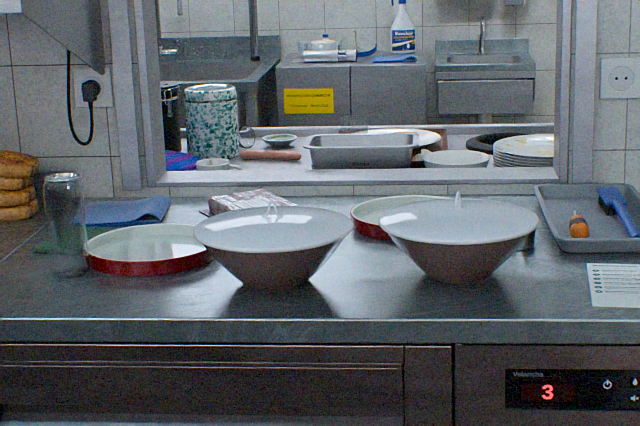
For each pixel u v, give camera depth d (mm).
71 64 2379
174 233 2109
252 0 4791
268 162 2869
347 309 1706
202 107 2871
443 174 2407
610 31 2254
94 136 2415
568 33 2261
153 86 2417
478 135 3117
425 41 4871
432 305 1710
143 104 2384
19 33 2372
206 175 2473
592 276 1815
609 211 2178
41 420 1786
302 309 1712
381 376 1695
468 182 2361
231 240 1733
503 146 2665
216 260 1970
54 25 2055
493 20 4820
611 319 1630
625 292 1735
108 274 1913
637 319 1626
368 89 4478
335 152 2548
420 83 4452
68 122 2413
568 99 2295
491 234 1723
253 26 4819
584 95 2260
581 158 2294
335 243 1762
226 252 1730
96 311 1735
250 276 1763
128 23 2312
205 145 2898
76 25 2182
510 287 1779
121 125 2370
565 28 2259
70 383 1749
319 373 1704
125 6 2303
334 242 1755
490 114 4703
